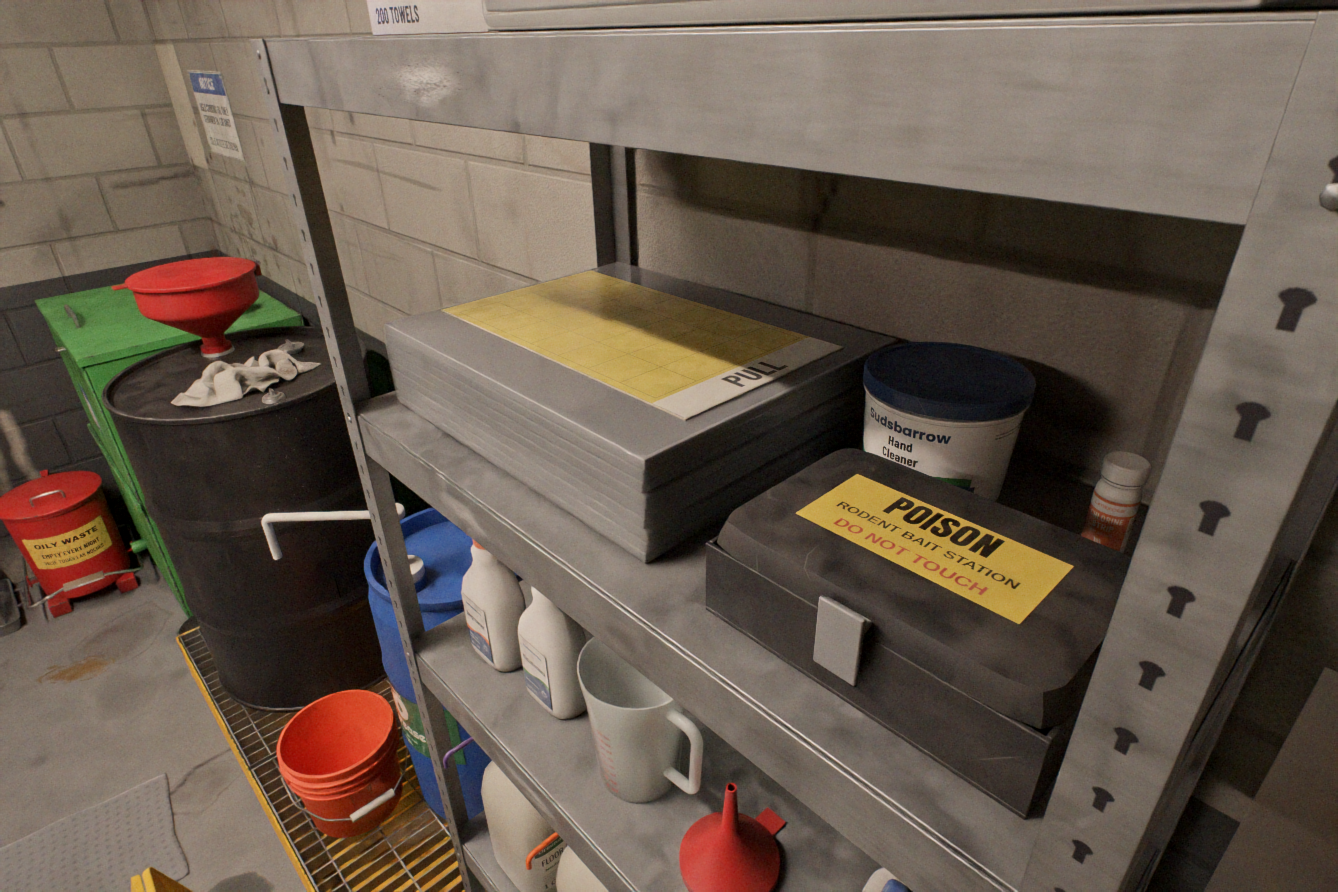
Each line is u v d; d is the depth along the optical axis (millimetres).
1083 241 701
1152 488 732
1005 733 431
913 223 818
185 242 2949
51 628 2720
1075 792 350
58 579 2743
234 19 2044
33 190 2594
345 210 1942
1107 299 703
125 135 2712
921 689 467
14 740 2285
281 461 1721
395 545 1090
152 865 1923
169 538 1815
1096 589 485
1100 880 357
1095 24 245
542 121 471
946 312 826
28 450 2831
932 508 569
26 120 2522
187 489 1697
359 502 1912
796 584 521
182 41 2436
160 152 2799
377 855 1705
